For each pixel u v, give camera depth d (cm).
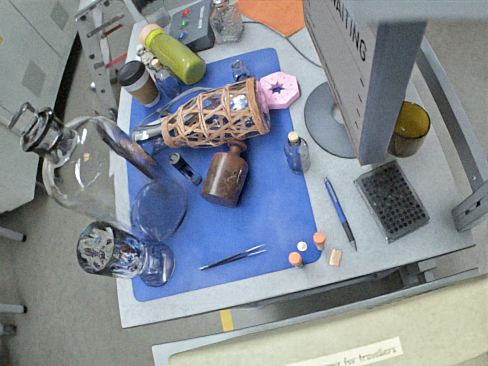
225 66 59.0
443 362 24.5
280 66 59.1
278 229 50.7
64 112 162.3
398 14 6.8
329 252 50.1
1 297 130.6
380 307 29.2
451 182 53.3
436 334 25.0
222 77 58.3
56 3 129.2
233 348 24.7
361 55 25.8
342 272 49.4
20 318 128.5
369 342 24.9
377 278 124.6
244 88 44.8
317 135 54.2
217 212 51.3
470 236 51.0
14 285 133.1
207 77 58.3
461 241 50.8
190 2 70.8
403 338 25.0
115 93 164.4
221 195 45.6
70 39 154.1
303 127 55.5
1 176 102.6
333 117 56.1
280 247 50.0
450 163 153.0
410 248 50.4
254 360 24.4
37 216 143.9
